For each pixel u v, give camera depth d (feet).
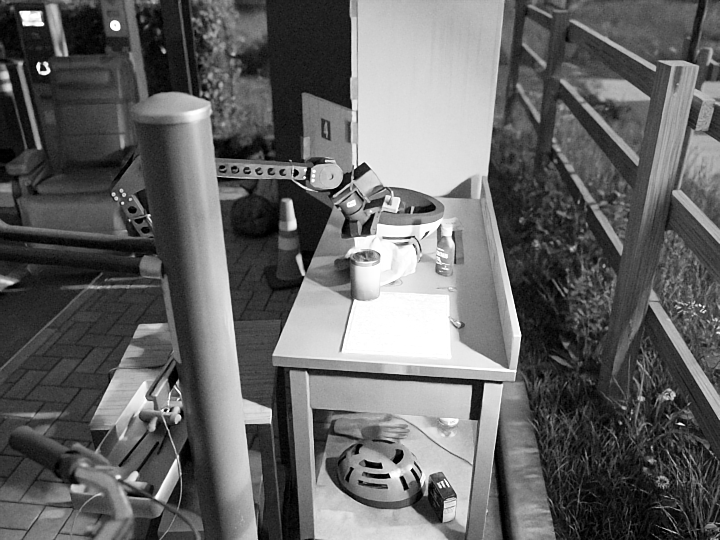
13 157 17.389
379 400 4.510
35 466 7.163
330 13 9.916
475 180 7.153
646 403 7.534
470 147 6.985
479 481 4.671
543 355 8.499
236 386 3.385
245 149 15.978
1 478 7.004
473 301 4.925
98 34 19.623
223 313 3.132
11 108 15.578
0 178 16.473
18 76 16.403
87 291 10.903
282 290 10.924
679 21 46.549
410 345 4.349
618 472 6.539
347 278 5.281
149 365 5.176
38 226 10.649
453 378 4.346
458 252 5.729
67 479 2.396
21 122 15.891
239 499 3.678
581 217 12.535
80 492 3.241
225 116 19.258
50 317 10.117
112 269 2.982
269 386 4.921
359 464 5.520
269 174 4.643
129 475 3.440
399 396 4.472
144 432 3.844
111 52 15.706
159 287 11.030
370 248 5.169
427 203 6.036
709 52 10.011
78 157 12.027
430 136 6.979
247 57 31.199
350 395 4.519
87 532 2.090
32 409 8.064
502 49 31.910
